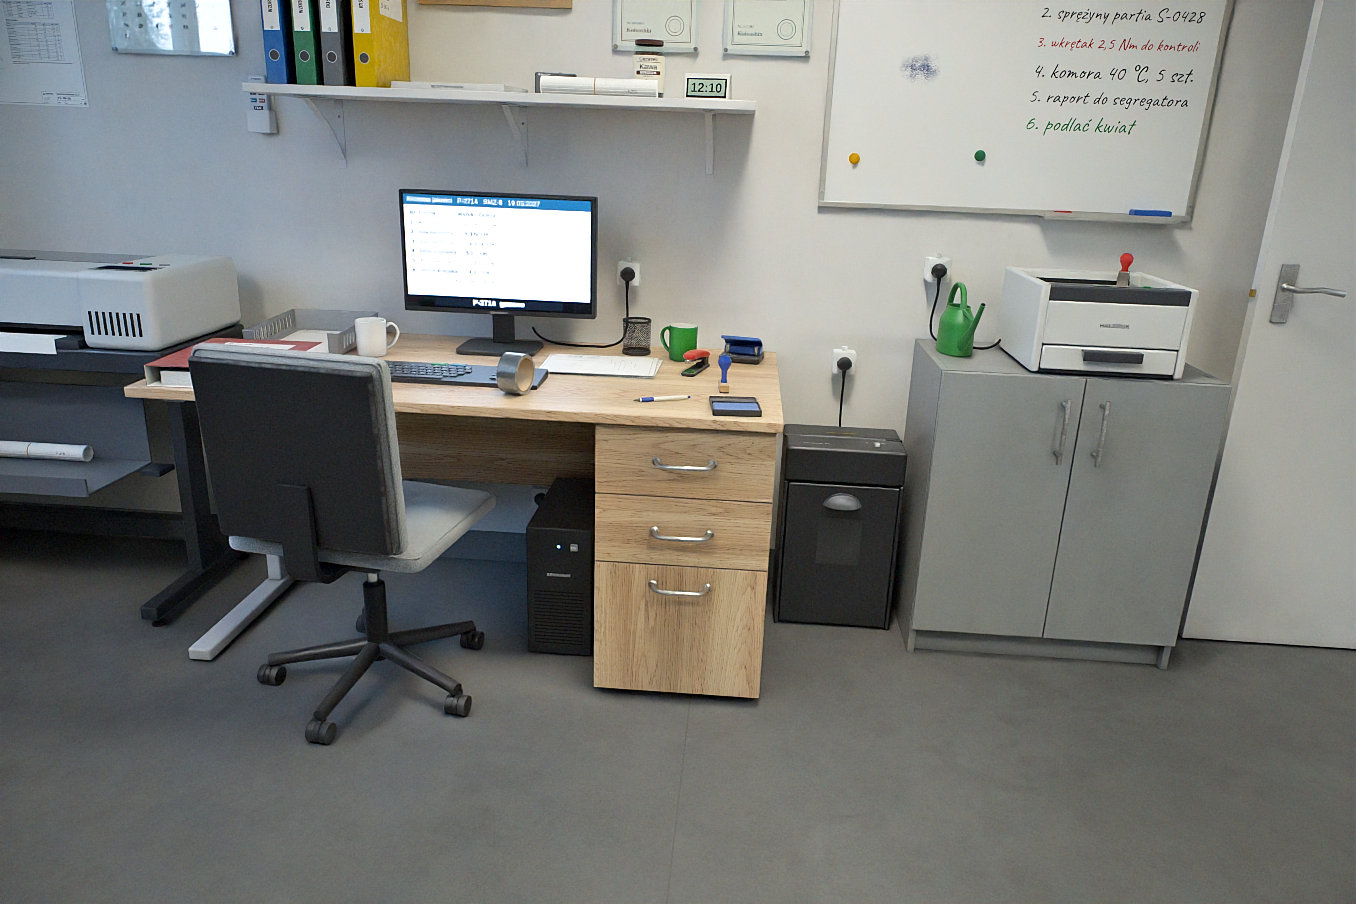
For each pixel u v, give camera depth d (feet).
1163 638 8.198
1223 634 8.839
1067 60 8.141
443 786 6.501
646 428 6.879
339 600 9.022
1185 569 7.991
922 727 7.379
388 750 6.858
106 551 9.862
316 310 9.141
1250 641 8.841
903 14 8.122
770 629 8.791
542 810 6.306
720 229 8.817
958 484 7.903
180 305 8.030
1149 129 8.262
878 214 8.677
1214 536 8.555
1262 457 8.304
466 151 8.763
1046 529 7.970
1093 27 8.050
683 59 8.391
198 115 8.834
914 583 8.304
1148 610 8.128
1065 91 8.217
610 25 8.348
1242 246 8.540
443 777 6.592
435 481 9.796
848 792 6.599
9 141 9.032
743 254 8.872
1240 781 6.879
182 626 8.445
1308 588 8.643
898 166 8.501
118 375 9.685
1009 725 7.449
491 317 9.226
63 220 9.230
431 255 8.433
